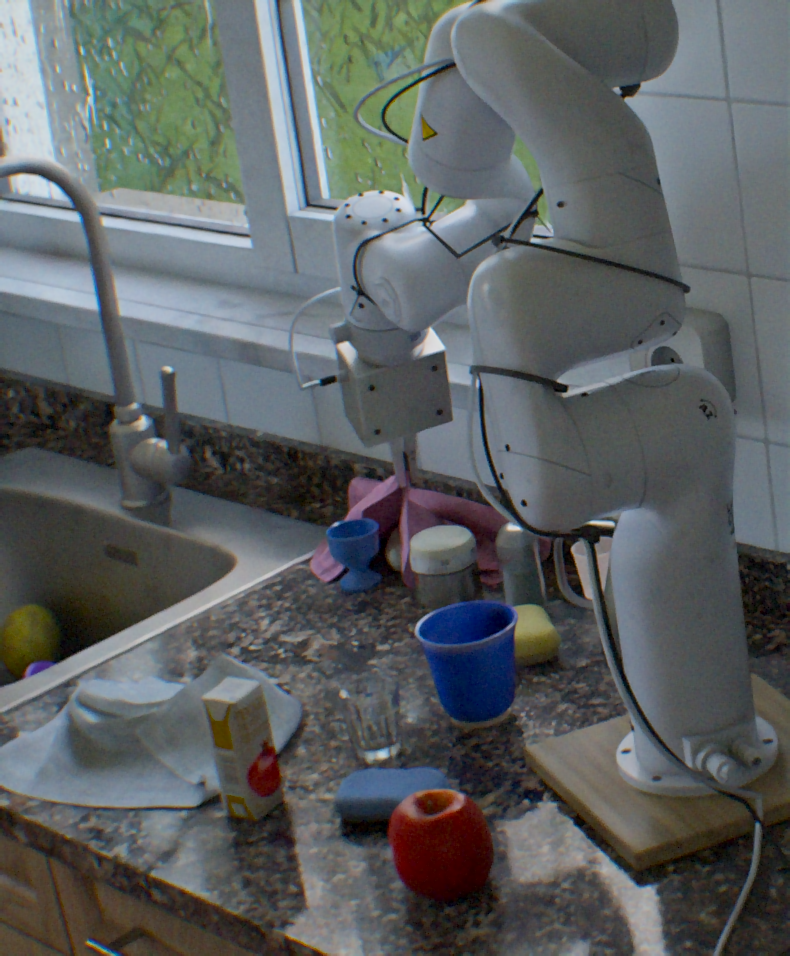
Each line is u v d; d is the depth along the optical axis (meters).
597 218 1.799
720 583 1.860
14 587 2.742
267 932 1.791
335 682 2.172
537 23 1.826
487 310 1.780
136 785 2.019
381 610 2.307
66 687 2.213
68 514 2.654
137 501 2.597
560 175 1.804
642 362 2.198
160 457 2.549
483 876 1.809
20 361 2.931
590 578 1.786
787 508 2.196
